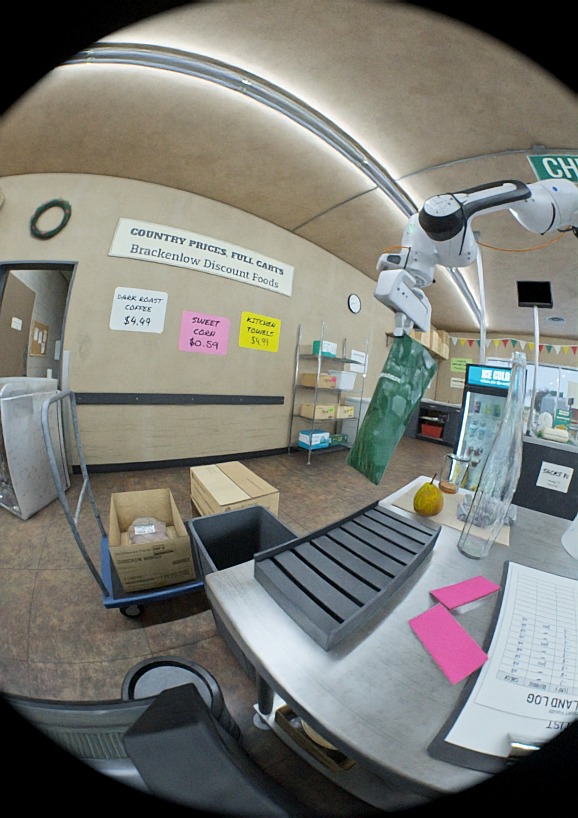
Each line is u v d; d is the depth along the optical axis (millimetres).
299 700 92
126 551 625
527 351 4684
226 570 242
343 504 2052
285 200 2118
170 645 562
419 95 524
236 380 2732
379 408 458
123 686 128
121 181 1325
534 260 1845
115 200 1379
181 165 1394
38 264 1088
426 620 163
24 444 902
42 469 1068
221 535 738
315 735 195
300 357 3289
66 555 775
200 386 2463
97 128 544
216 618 648
